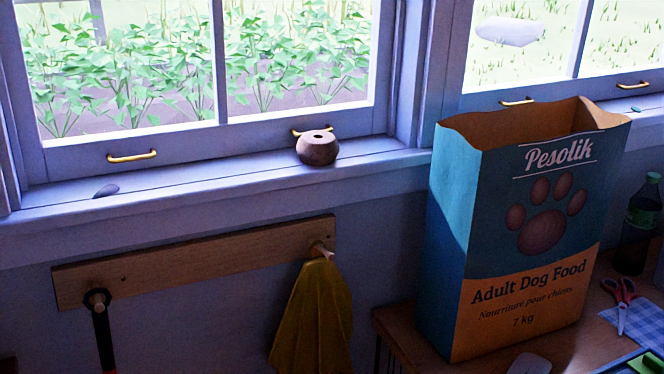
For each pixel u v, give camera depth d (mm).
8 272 1030
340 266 1304
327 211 1230
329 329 1309
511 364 1248
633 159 1521
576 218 1199
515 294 1221
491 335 1245
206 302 1210
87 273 1065
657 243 1647
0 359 1072
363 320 1399
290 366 1289
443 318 1217
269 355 1259
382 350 1465
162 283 1131
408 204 1304
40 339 1105
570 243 1226
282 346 1279
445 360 1250
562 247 1220
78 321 1119
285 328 1259
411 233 1342
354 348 1426
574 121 1274
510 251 1160
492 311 1215
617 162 1184
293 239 1203
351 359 1437
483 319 1214
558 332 1334
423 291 1268
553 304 1288
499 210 1100
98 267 1068
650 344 1309
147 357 1212
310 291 1235
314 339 1286
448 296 1188
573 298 1311
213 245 1138
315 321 1264
